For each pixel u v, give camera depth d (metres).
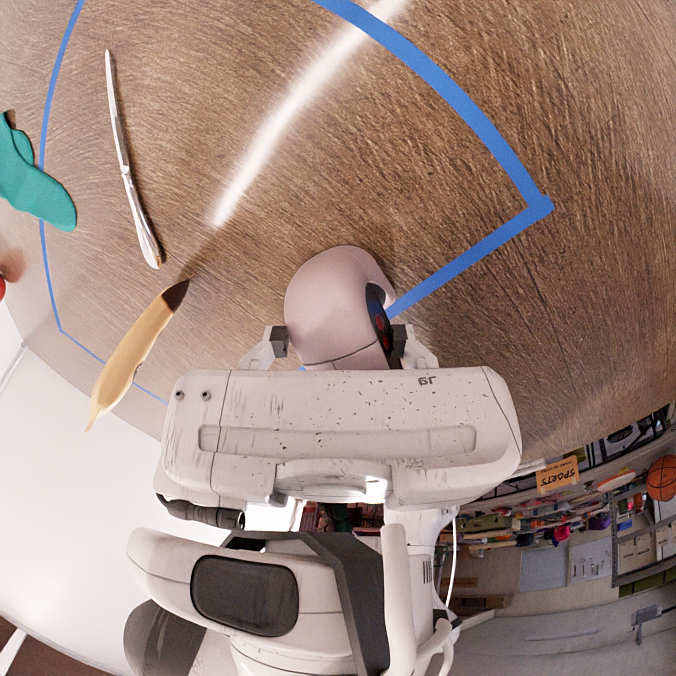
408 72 0.117
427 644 0.055
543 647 1.496
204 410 0.145
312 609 0.057
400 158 0.161
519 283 0.210
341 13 0.091
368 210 0.193
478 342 0.268
